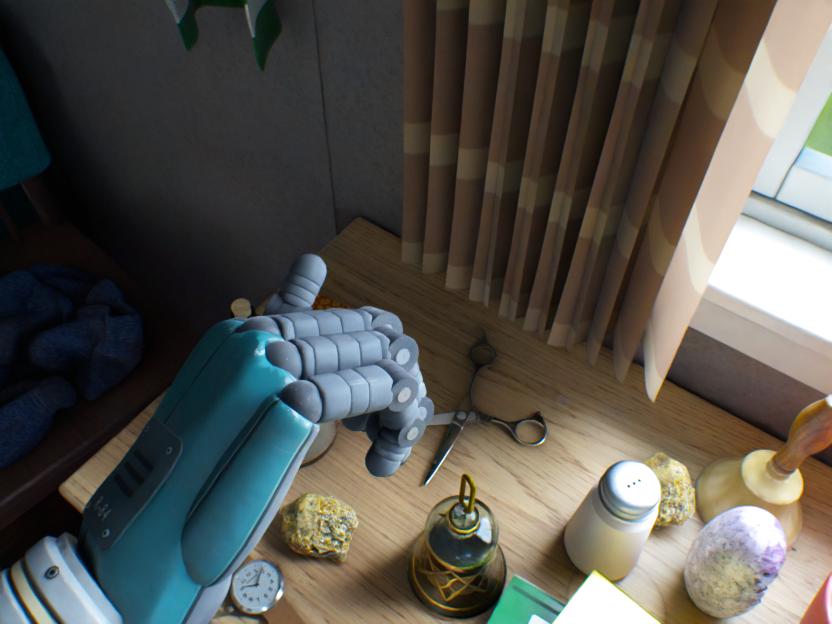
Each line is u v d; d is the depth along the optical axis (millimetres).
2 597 218
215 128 881
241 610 528
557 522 578
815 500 590
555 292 562
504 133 476
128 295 1066
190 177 1005
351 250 761
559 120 457
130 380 974
